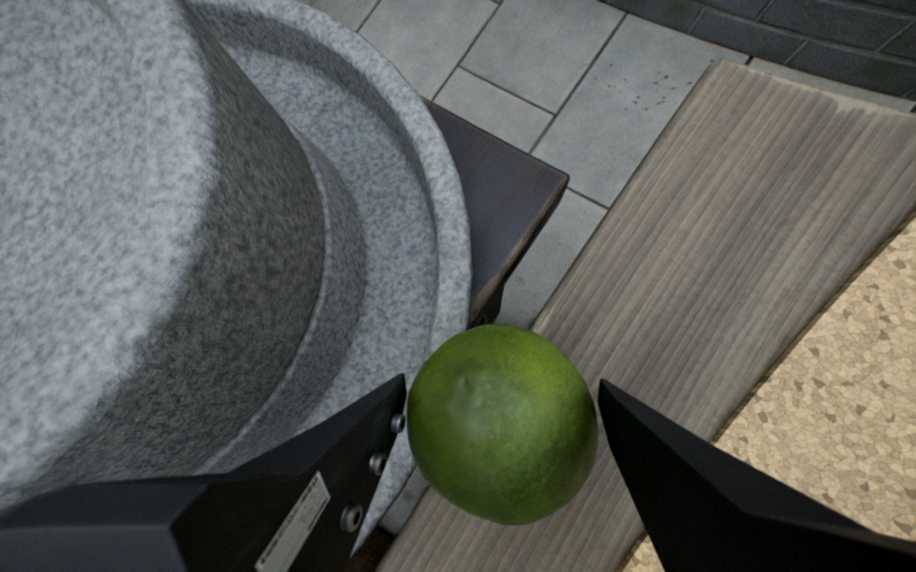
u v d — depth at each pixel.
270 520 0.064
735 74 0.191
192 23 0.142
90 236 0.151
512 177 0.302
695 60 0.991
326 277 0.204
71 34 0.168
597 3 1.062
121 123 0.158
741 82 0.190
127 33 0.137
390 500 0.190
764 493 0.065
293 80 0.297
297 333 0.188
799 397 0.154
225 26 0.291
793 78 0.950
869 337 0.156
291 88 0.296
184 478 0.061
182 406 0.139
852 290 0.160
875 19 0.826
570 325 0.173
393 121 0.256
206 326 0.132
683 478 0.075
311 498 0.075
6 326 0.147
